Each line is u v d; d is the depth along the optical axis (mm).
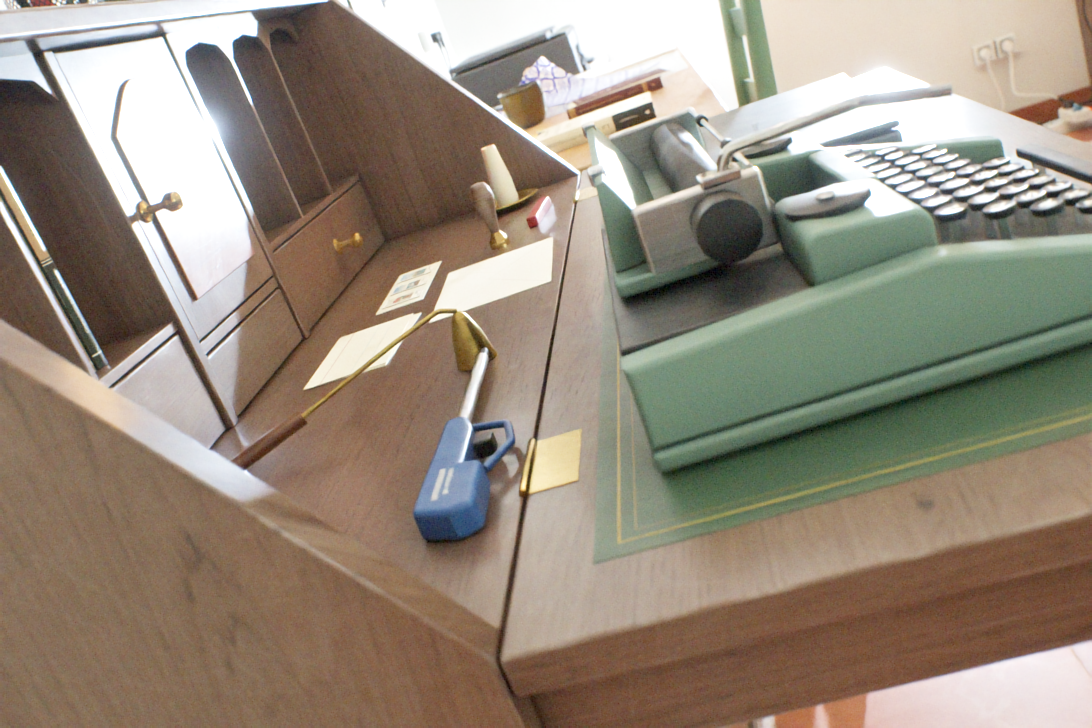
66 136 729
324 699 403
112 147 762
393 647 391
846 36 3413
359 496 586
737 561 395
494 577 448
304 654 396
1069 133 3251
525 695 416
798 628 376
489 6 3461
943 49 3405
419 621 386
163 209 801
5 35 608
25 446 371
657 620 379
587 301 781
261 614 390
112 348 756
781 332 447
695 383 456
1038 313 442
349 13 1252
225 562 383
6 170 742
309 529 387
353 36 1261
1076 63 3391
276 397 842
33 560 389
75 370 379
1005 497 373
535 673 391
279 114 1177
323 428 724
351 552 391
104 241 756
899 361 451
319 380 836
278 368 930
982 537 357
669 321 489
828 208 471
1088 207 492
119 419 372
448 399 686
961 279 437
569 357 678
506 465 553
